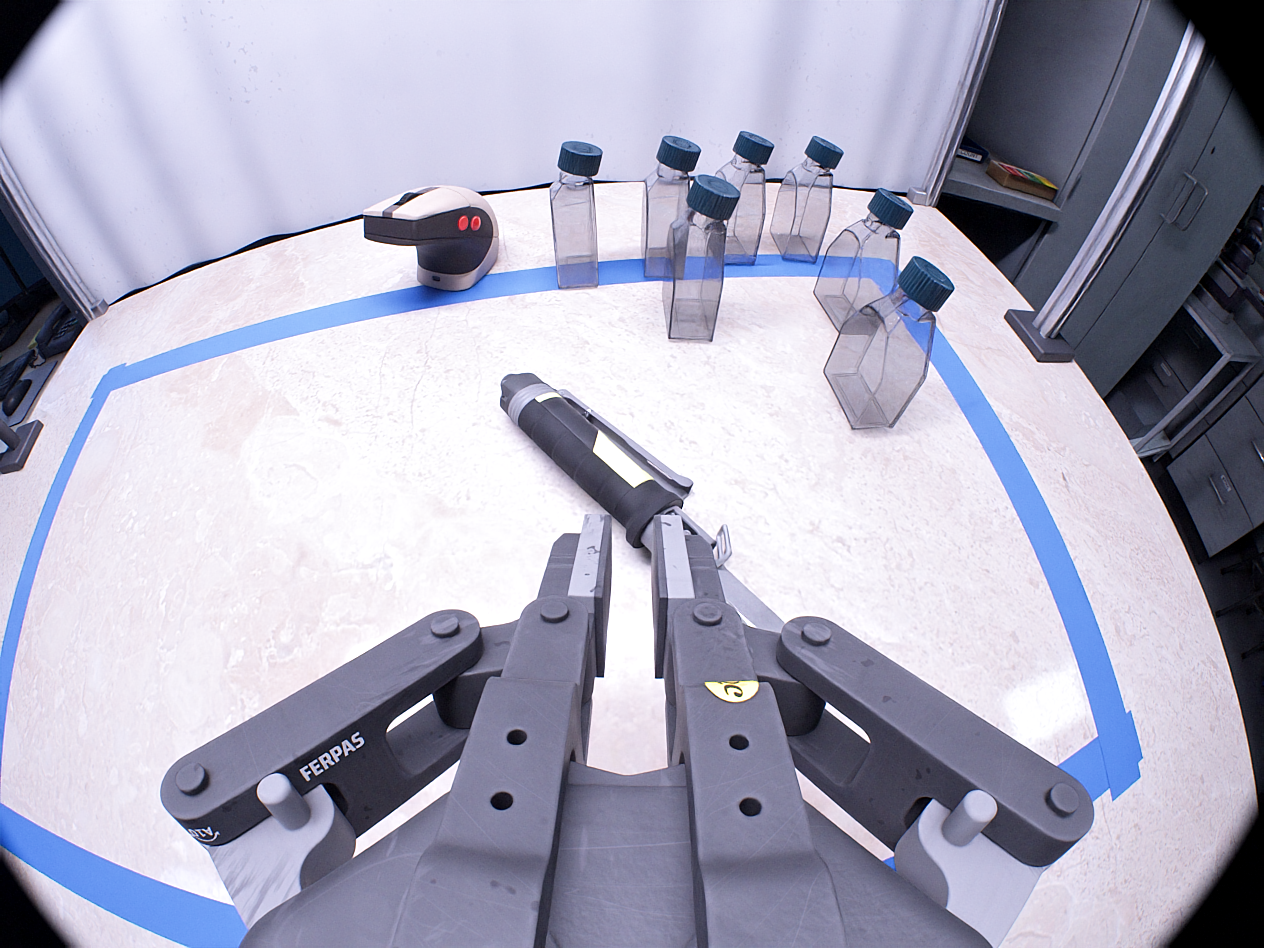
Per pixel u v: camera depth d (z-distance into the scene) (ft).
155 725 0.549
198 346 1.096
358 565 0.747
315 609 0.700
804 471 0.852
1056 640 0.643
